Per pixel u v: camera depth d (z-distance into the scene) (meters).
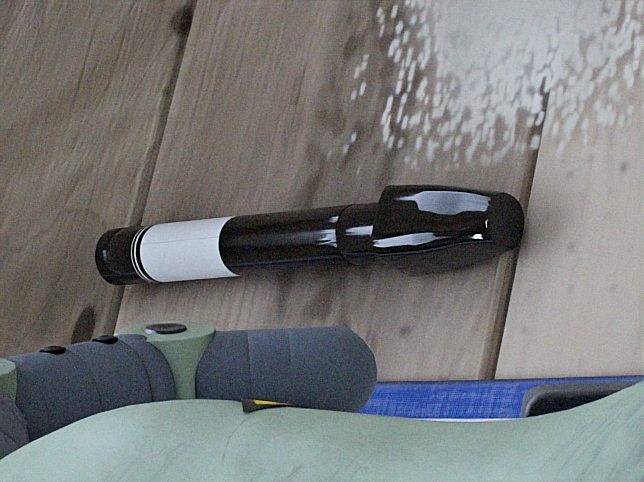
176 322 0.270
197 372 0.259
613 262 0.411
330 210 0.461
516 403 0.413
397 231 0.436
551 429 0.142
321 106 0.503
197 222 0.500
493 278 0.436
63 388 0.243
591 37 0.440
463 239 0.424
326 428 0.154
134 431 0.161
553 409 0.160
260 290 0.495
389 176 0.474
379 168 0.478
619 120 0.425
